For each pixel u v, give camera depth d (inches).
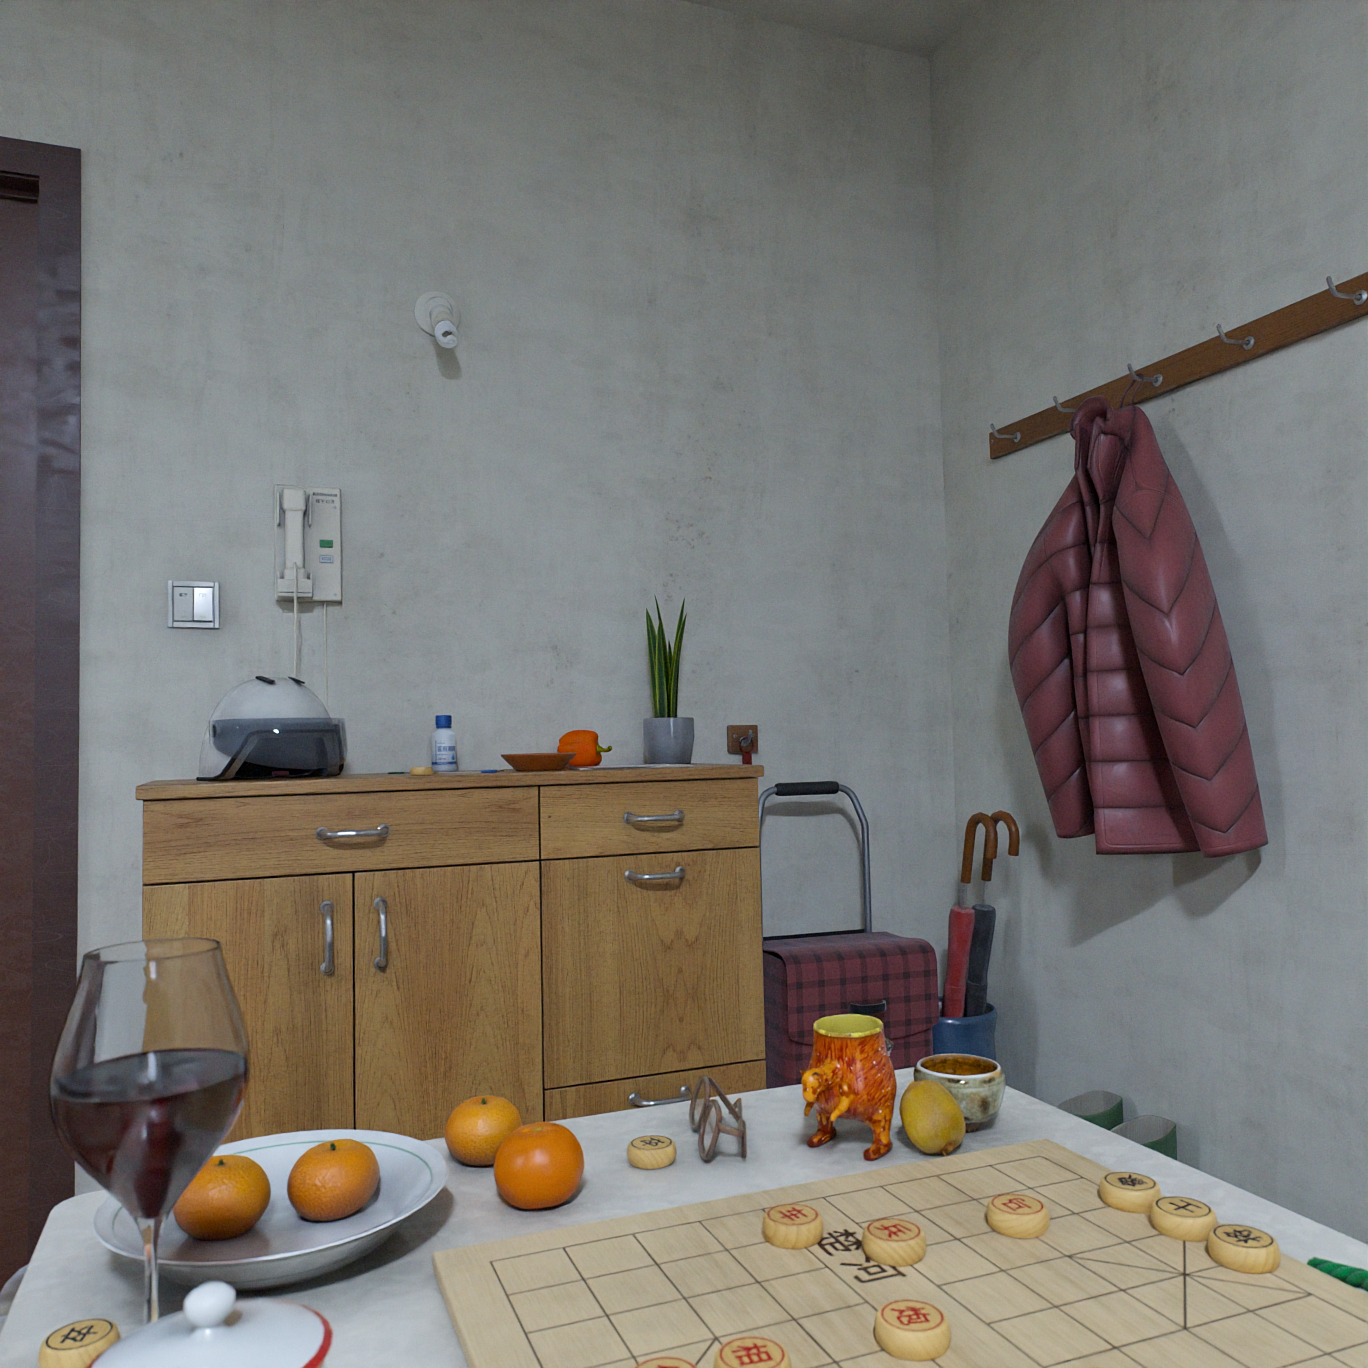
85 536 79.96
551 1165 31.04
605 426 94.76
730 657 97.71
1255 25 74.23
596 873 78.17
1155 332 82.20
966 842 92.54
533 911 76.40
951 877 104.60
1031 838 95.09
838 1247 27.72
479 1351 23.38
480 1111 34.75
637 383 96.05
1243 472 75.01
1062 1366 22.35
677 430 97.15
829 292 103.53
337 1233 29.58
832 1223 29.09
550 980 76.55
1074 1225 28.68
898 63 107.82
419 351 89.40
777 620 99.59
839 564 102.22
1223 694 70.44
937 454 106.83
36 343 82.03
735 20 101.61
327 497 85.20
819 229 103.54
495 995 75.13
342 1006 71.57
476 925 74.94
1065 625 82.44
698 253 98.89
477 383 90.96
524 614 91.24
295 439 85.55
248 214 85.30
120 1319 26.06
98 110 81.95
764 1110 39.45
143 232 82.55
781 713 99.18
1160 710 70.90
